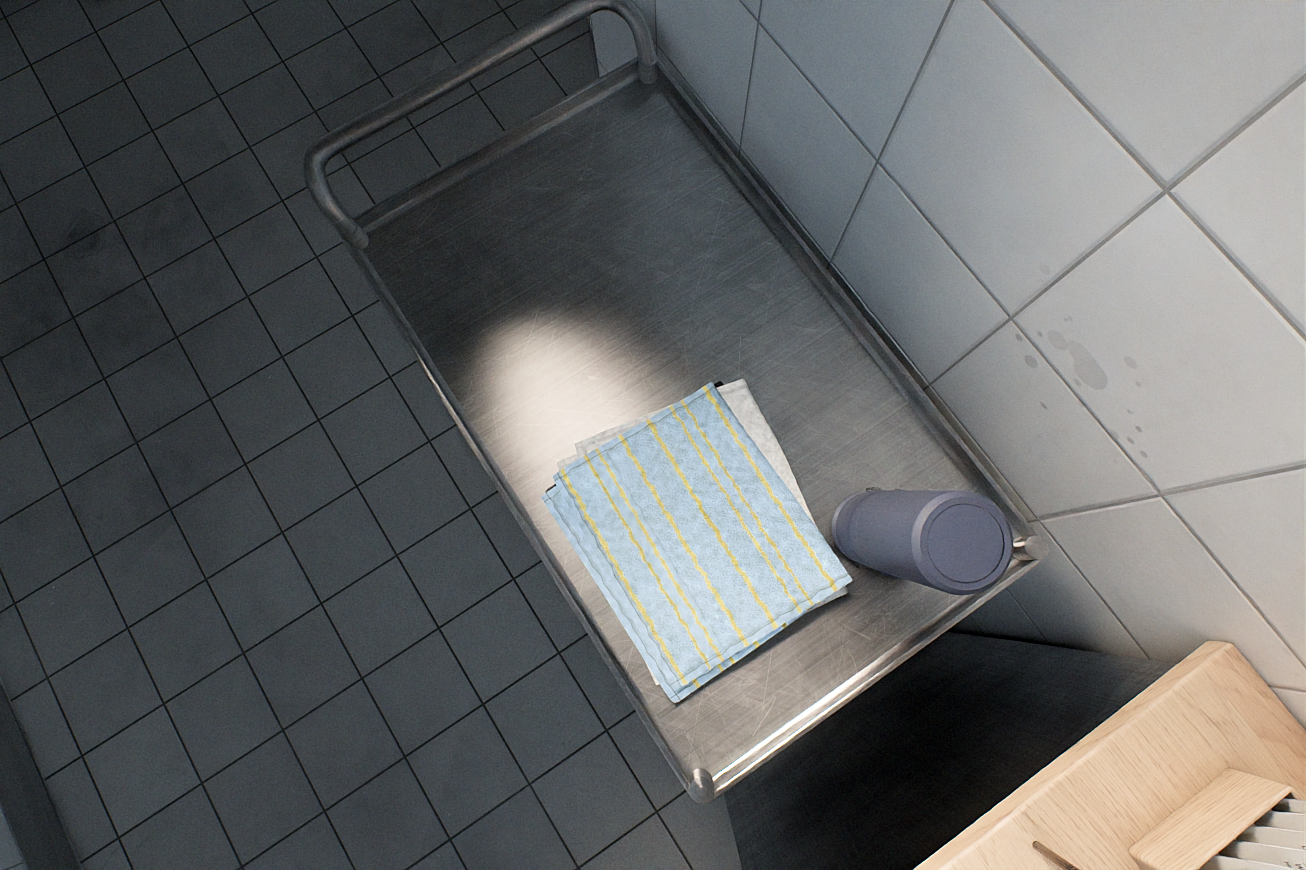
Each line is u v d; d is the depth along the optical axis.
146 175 1.788
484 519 1.578
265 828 1.435
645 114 0.836
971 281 0.631
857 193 0.710
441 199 0.812
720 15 0.740
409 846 1.425
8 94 1.848
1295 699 0.576
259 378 1.659
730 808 1.075
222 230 1.750
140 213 1.763
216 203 1.768
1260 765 0.574
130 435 1.629
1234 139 0.368
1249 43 0.336
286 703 1.491
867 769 0.886
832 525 0.705
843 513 0.676
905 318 0.770
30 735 1.479
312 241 1.741
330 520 1.580
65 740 1.477
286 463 1.611
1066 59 0.425
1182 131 0.389
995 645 1.007
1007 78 0.470
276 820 1.438
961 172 0.561
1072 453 0.648
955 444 0.726
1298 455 0.443
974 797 0.666
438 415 1.635
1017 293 0.587
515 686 1.495
